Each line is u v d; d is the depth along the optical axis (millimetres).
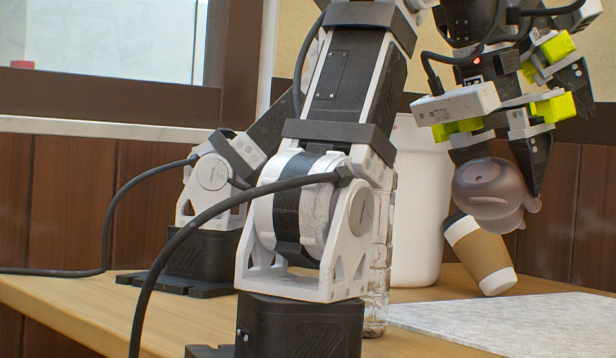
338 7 794
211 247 1142
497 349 906
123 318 947
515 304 1177
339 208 713
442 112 957
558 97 929
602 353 922
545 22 1090
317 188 708
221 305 1054
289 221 717
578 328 1045
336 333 715
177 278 1155
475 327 1008
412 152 1243
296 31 1448
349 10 787
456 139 1025
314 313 708
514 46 1054
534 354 896
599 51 1473
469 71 976
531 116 946
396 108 785
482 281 1235
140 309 678
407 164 1245
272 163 739
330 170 715
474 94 920
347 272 723
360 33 788
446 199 1291
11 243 1227
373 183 758
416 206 1255
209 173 1146
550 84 1148
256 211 732
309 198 709
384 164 765
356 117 755
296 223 715
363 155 735
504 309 1134
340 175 711
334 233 707
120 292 1090
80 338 947
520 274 1498
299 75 898
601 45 1470
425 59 957
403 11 790
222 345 816
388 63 767
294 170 725
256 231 739
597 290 1381
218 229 1148
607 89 1459
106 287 1116
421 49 1589
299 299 711
